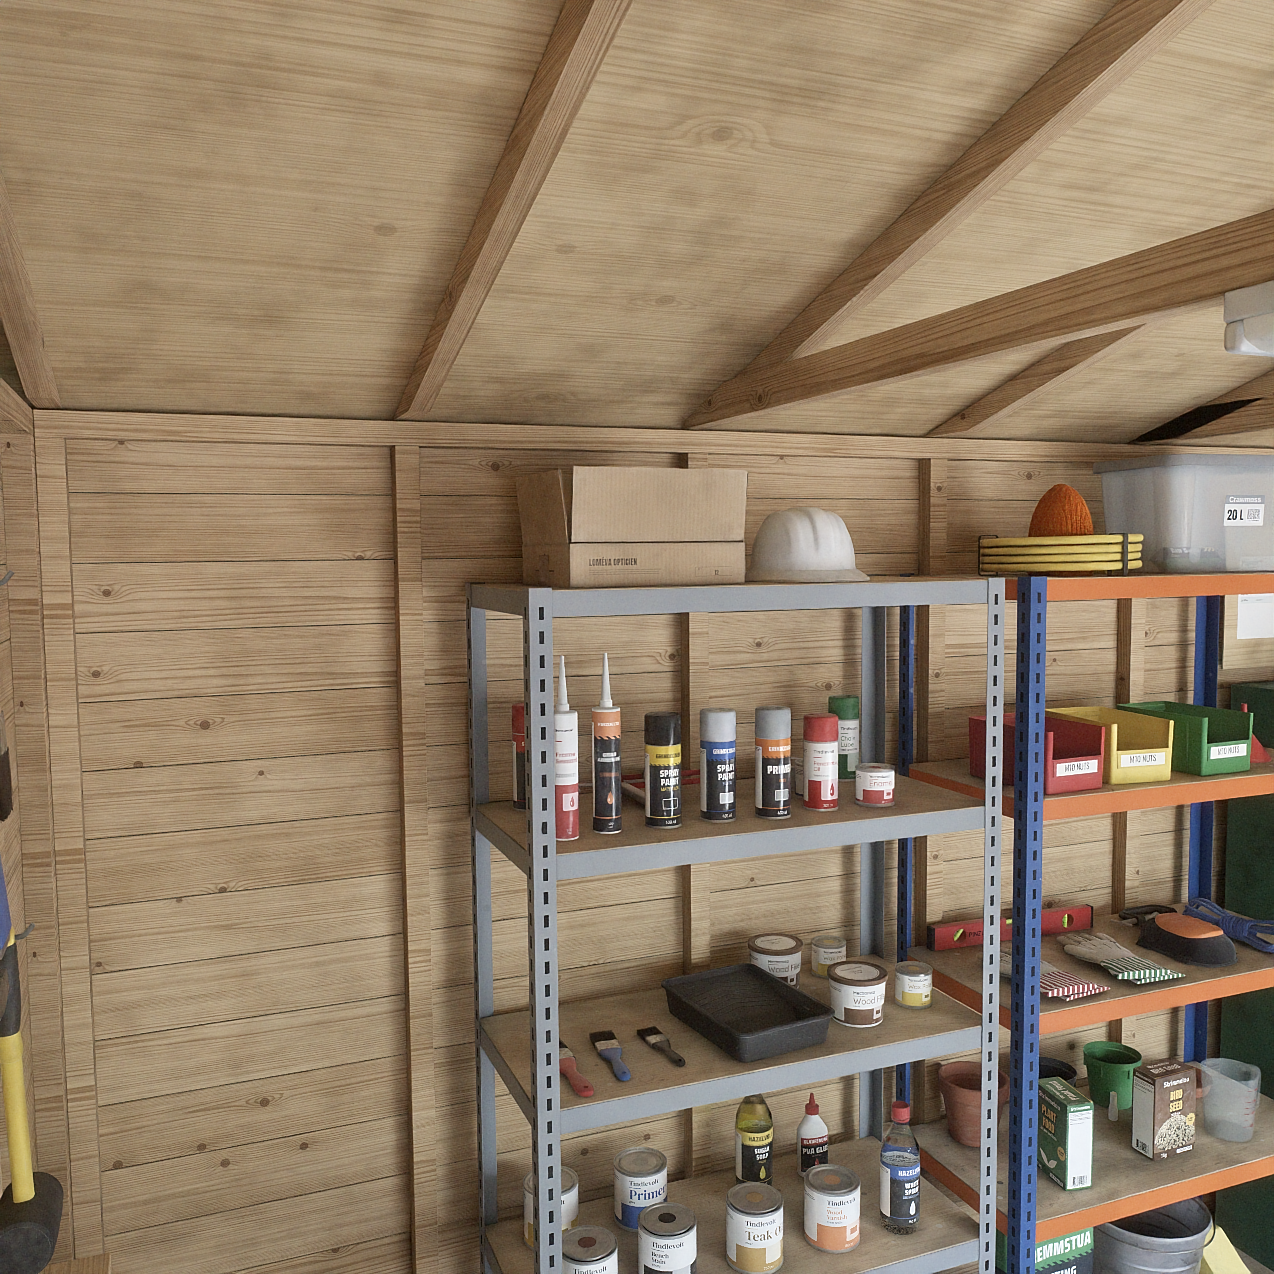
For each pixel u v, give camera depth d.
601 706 1.964
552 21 1.184
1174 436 2.660
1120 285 1.250
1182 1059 3.021
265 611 2.089
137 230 1.461
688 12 1.194
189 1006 2.086
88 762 1.996
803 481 2.484
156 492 2.008
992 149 1.450
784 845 1.988
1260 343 1.092
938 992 2.341
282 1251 2.178
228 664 2.071
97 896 2.016
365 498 2.141
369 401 2.053
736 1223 2.112
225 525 2.053
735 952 2.500
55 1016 1.921
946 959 2.528
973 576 2.369
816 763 2.111
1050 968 2.379
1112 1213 2.333
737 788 2.326
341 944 2.180
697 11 1.194
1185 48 1.345
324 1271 2.211
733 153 1.446
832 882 2.580
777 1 1.194
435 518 2.192
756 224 1.618
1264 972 2.449
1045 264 1.837
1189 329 2.161
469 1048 2.289
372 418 2.128
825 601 1.986
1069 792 2.256
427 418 2.158
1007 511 2.691
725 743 2.026
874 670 2.523
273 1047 2.146
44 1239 1.045
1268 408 2.430
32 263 1.506
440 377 1.875
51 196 1.372
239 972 2.114
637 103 1.329
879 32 1.258
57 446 1.905
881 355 1.673
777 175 1.505
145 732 2.027
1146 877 2.931
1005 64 1.336
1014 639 2.724
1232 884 2.946
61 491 1.912
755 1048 2.026
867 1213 2.297
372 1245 2.242
